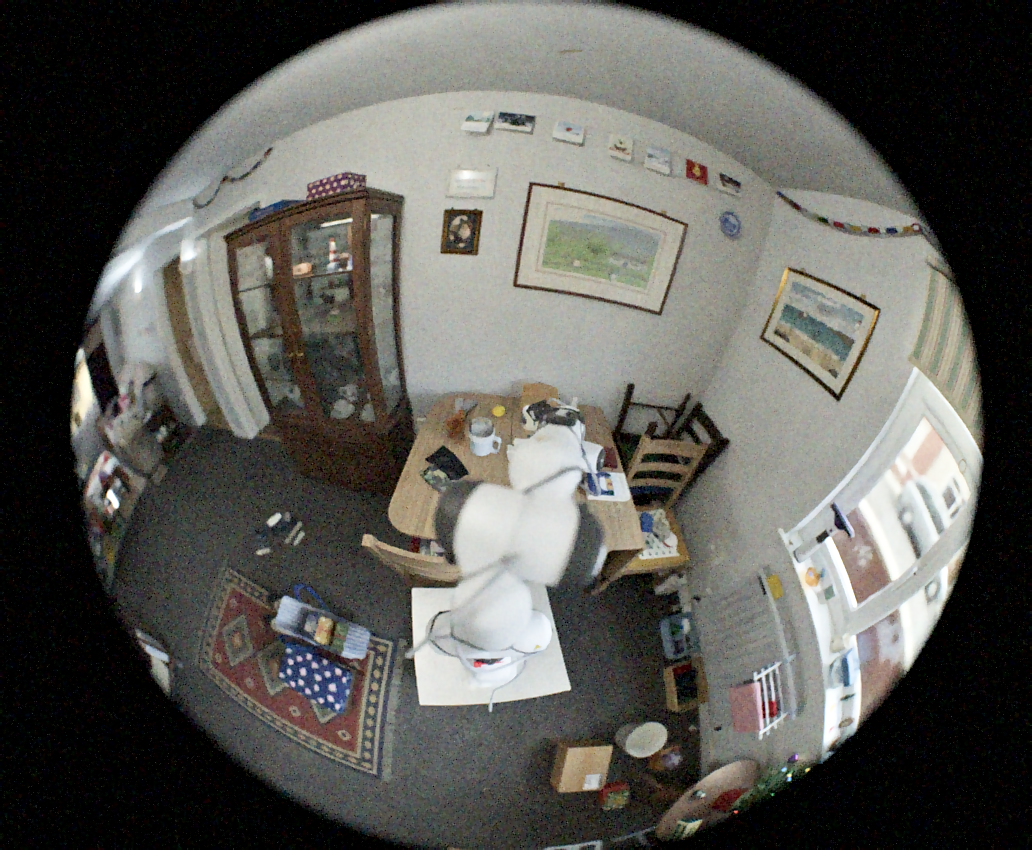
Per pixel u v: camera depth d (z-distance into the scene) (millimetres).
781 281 812
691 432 1557
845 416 563
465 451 1154
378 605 1143
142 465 770
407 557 634
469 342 1344
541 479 345
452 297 1183
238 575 917
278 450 1787
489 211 915
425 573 759
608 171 768
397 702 739
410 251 1014
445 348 1362
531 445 365
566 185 831
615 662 1055
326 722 488
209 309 985
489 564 290
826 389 649
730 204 766
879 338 358
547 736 701
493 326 1290
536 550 279
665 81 225
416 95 433
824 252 508
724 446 1259
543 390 1434
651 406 1535
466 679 562
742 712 357
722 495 1264
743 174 621
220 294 1034
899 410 326
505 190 850
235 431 1727
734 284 1056
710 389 1466
